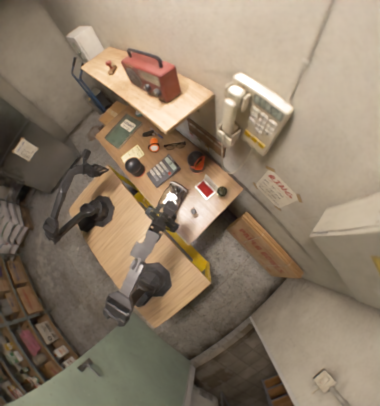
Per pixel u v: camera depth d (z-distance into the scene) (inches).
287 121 14.38
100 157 80.98
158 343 55.30
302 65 8.24
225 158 34.44
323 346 19.93
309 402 9.32
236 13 7.80
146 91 19.64
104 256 38.65
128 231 39.25
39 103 57.40
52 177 71.12
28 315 51.42
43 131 50.99
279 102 12.41
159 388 32.43
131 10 13.08
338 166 12.31
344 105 7.73
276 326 40.28
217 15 8.99
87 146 83.93
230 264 64.20
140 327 57.32
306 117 11.97
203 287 34.89
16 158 46.28
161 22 13.37
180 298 34.88
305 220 24.94
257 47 9.83
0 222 59.17
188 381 43.79
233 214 68.03
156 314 34.54
